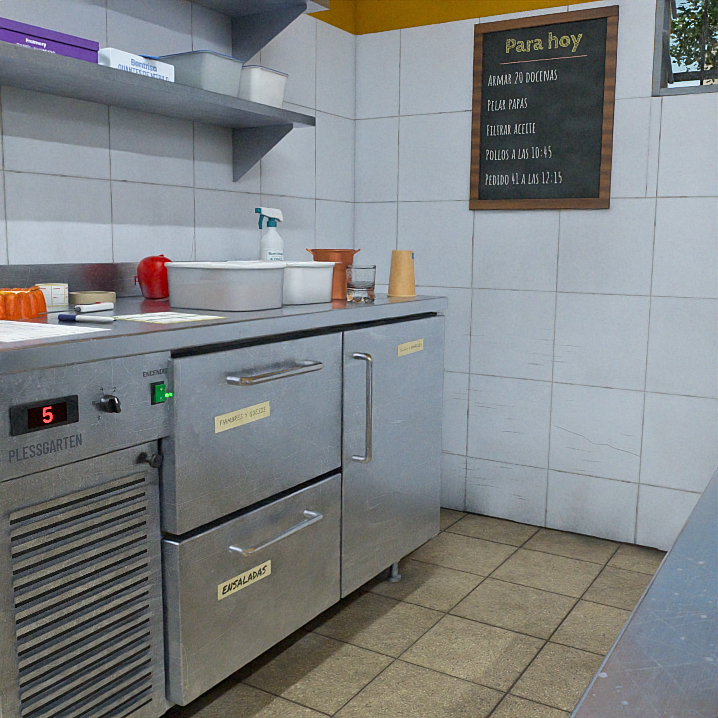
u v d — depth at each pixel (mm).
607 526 2858
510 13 2825
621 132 2676
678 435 2694
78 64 1732
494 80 2877
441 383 2390
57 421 1226
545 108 2793
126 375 1347
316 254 2187
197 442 1490
